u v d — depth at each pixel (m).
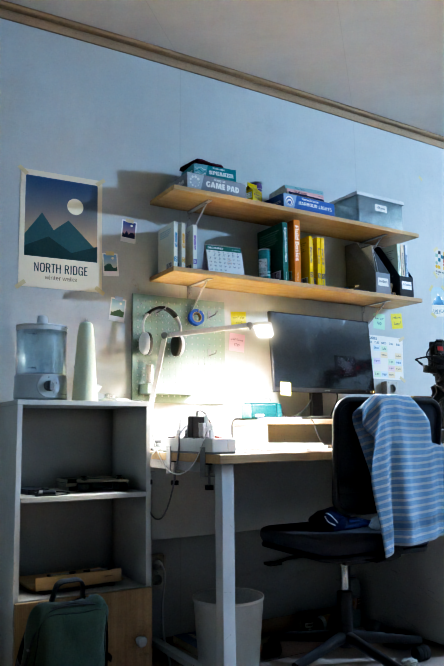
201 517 2.440
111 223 2.484
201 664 1.960
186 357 2.577
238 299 2.735
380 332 3.124
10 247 2.277
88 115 2.490
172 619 2.410
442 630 2.381
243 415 2.592
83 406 2.104
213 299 2.673
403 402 2.116
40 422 2.238
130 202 2.536
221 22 2.486
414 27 2.520
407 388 3.170
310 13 2.434
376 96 3.060
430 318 3.314
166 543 2.437
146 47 2.623
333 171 3.099
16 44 2.376
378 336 3.112
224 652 1.813
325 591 2.777
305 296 2.842
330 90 3.004
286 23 2.495
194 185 2.468
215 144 2.773
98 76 2.531
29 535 2.171
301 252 2.790
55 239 2.362
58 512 2.230
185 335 2.363
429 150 3.475
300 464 2.700
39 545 2.184
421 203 3.388
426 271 3.342
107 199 2.488
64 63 2.465
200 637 2.072
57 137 2.415
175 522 2.385
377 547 2.087
